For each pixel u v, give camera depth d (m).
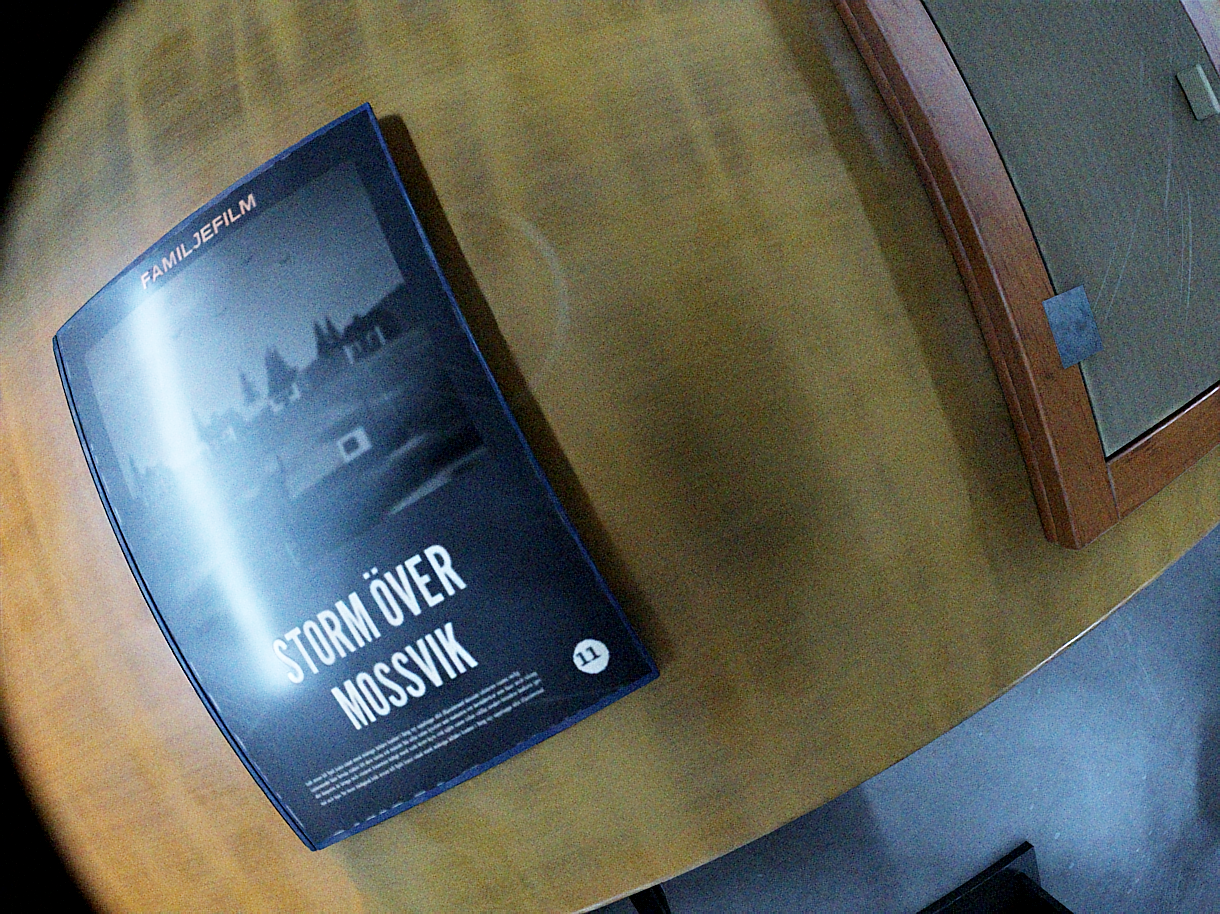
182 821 0.166
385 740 0.174
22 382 0.142
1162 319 0.234
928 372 0.227
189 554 0.156
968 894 1.145
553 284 0.195
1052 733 1.198
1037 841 1.219
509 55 0.185
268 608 0.164
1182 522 0.268
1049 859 1.236
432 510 0.176
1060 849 1.242
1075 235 0.220
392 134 0.178
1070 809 1.236
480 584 0.181
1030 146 0.214
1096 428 0.228
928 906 1.152
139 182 0.152
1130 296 0.229
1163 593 1.261
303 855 0.180
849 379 0.220
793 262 0.213
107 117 0.143
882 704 0.230
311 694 0.168
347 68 0.171
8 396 0.140
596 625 0.189
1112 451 0.229
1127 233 0.228
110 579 0.158
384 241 0.168
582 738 0.204
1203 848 1.431
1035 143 0.215
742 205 0.208
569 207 0.194
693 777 0.214
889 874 1.122
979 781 1.158
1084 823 1.255
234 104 0.161
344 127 0.161
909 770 1.113
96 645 0.156
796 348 0.215
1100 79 0.224
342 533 0.170
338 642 0.170
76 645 0.153
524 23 0.185
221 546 0.159
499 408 0.180
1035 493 0.239
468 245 0.187
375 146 0.164
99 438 0.144
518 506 0.182
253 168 0.166
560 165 0.193
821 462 0.219
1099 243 0.224
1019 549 0.242
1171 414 0.242
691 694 0.212
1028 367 0.216
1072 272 0.220
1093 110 0.222
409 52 0.176
